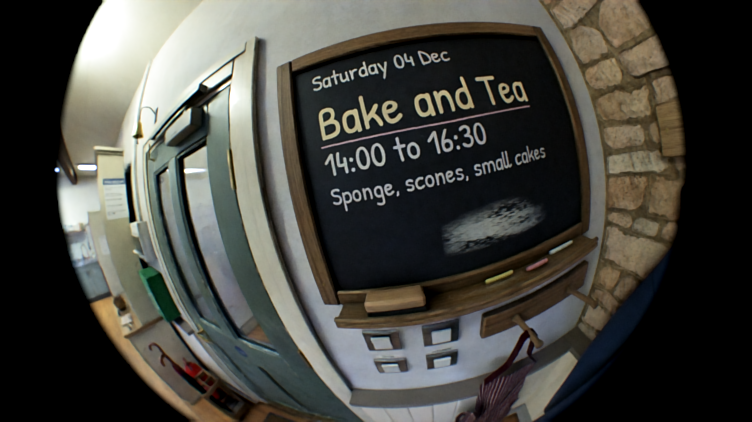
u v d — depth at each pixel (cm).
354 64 30.8
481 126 27.5
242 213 34.0
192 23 46.1
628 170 14.1
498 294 19.8
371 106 30.2
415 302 23.2
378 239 29.8
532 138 25.8
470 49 27.6
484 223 27.2
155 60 55.2
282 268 31.8
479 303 20.0
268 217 33.0
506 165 26.7
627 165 14.4
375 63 30.2
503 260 25.8
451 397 20.6
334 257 30.8
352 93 30.7
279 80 32.0
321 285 30.2
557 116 24.7
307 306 33.0
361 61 30.6
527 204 25.9
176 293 44.2
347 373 31.5
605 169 22.1
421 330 29.2
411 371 28.9
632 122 11.2
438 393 23.7
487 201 27.2
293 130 31.2
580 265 22.0
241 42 37.3
